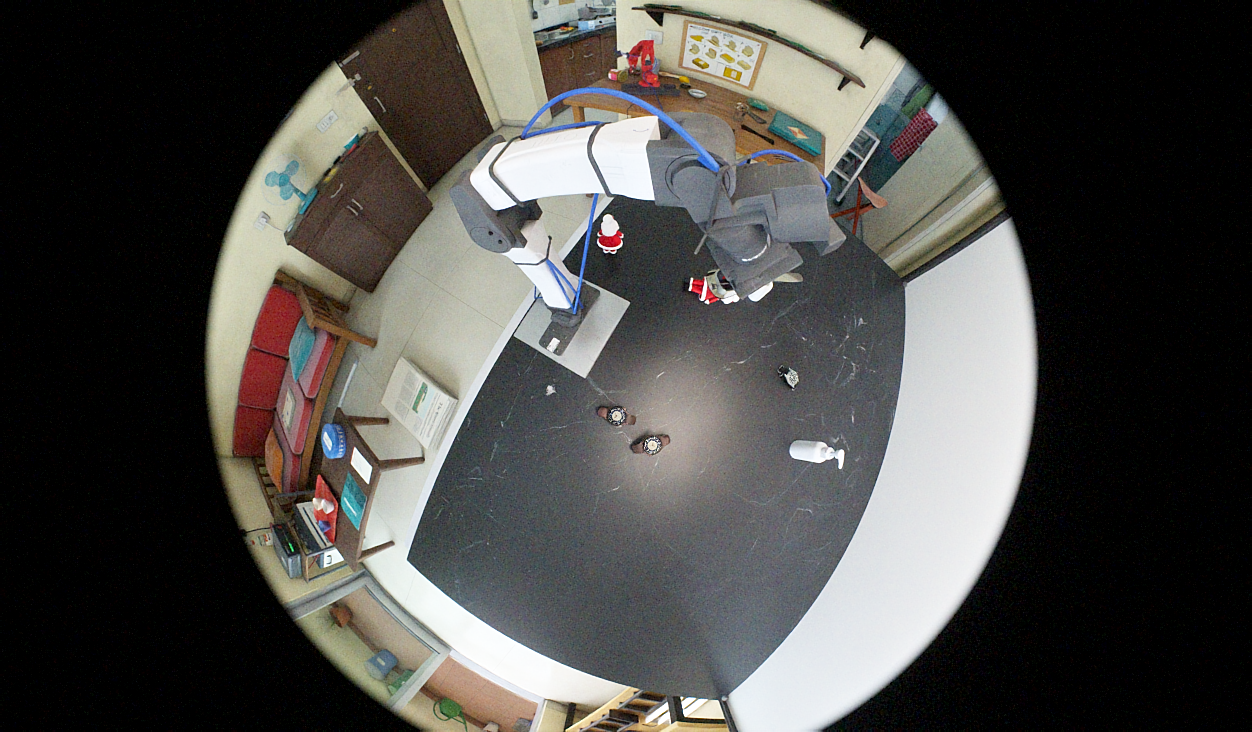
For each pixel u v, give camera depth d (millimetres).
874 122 1363
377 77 561
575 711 794
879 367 628
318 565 639
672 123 120
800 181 138
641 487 579
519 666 933
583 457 595
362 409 1308
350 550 724
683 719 366
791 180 143
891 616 211
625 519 562
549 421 612
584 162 170
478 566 527
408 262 1539
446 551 532
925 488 351
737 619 483
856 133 705
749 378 628
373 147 827
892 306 676
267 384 781
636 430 607
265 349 727
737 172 176
